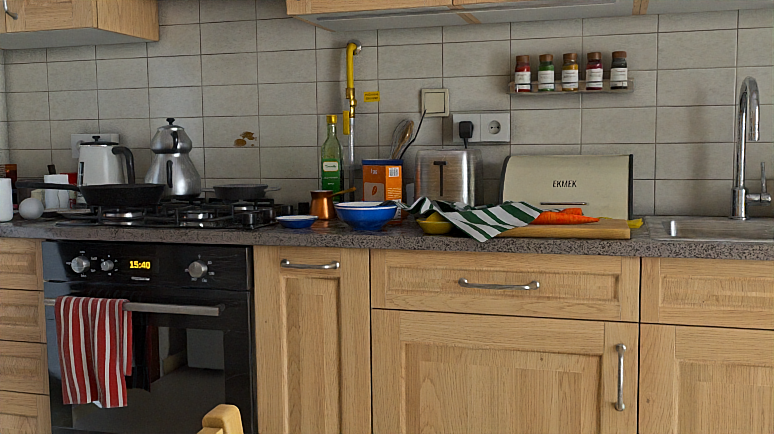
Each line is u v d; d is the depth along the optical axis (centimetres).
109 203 204.1
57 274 200.6
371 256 178.1
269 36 240.9
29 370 209.5
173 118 235.2
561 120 218.0
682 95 208.3
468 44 223.5
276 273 185.4
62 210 229.3
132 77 256.2
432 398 177.2
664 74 209.1
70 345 192.2
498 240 166.3
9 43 253.3
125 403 192.0
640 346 162.8
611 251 159.8
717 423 159.9
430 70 227.4
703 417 160.6
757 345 156.2
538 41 217.8
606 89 213.5
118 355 190.6
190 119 251.5
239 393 188.5
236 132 247.2
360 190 237.0
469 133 219.0
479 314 172.6
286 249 184.1
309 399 186.1
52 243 200.2
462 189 194.3
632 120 212.5
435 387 176.7
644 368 162.9
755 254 152.0
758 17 201.3
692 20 205.9
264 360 188.5
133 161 240.3
